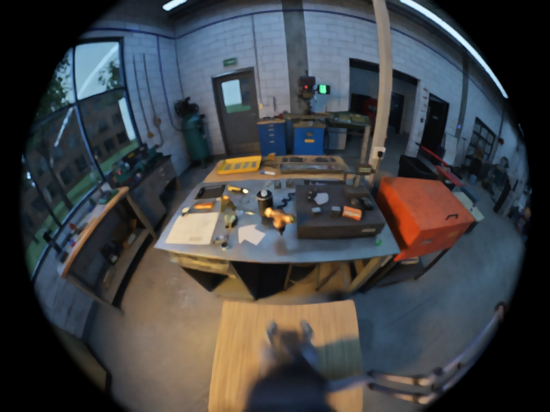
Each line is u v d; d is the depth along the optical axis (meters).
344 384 0.176
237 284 1.175
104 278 0.911
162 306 1.053
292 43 1.992
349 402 0.170
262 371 0.060
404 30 1.027
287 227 0.705
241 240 0.662
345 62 2.114
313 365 0.083
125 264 1.187
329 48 1.961
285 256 0.587
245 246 0.638
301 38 1.890
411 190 0.760
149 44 1.157
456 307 0.558
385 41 0.360
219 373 0.313
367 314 0.935
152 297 1.109
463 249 1.009
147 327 0.831
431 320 0.634
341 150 3.222
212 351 0.789
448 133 2.364
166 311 1.019
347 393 0.208
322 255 0.573
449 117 2.045
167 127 2.505
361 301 1.043
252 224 0.736
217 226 0.740
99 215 0.846
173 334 0.849
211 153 3.811
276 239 0.657
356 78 4.627
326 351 0.377
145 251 1.591
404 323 0.748
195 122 2.746
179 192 2.689
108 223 1.320
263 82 2.628
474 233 1.081
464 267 0.825
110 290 0.876
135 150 1.749
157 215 1.891
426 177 1.712
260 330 0.473
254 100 2.989
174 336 0.836
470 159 2.600
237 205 0.857
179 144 3.010
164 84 2.052
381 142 0.774
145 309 0.981
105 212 0.915
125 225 1.514
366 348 0.701
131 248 1.384
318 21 1.538
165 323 0.918
